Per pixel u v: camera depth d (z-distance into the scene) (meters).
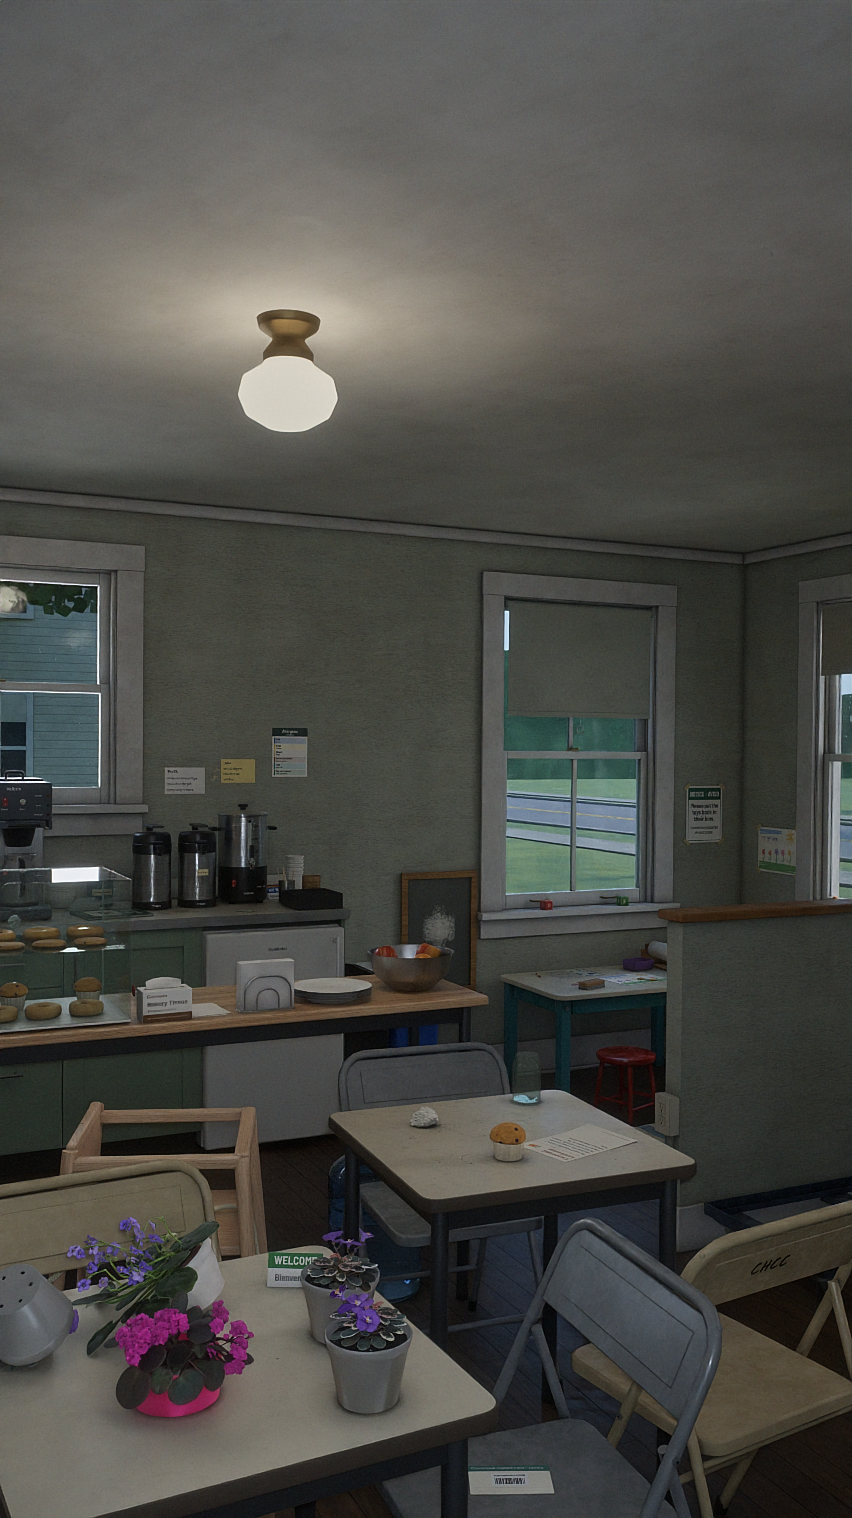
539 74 1.899
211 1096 4.790
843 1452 2.851
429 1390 1.655
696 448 4.270
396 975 3.604
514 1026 5.904
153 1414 1.586
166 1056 4.771
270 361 2.949
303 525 5.540
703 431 4.039
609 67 1.877
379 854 5.749
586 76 1.903
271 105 1.998
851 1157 4.272
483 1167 2.531
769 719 6.427
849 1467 2.792
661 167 2.200
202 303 2.903
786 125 2.047
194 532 5.361
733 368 3.364
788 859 6.294
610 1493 1.947
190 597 5.359
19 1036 3.052
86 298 2.877
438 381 3.509
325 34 1.797
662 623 6.361
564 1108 2.947
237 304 2.907
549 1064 6.130
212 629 5.402
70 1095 4.615
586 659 6.194
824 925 4.203
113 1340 1.644
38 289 2.822
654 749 6.378
